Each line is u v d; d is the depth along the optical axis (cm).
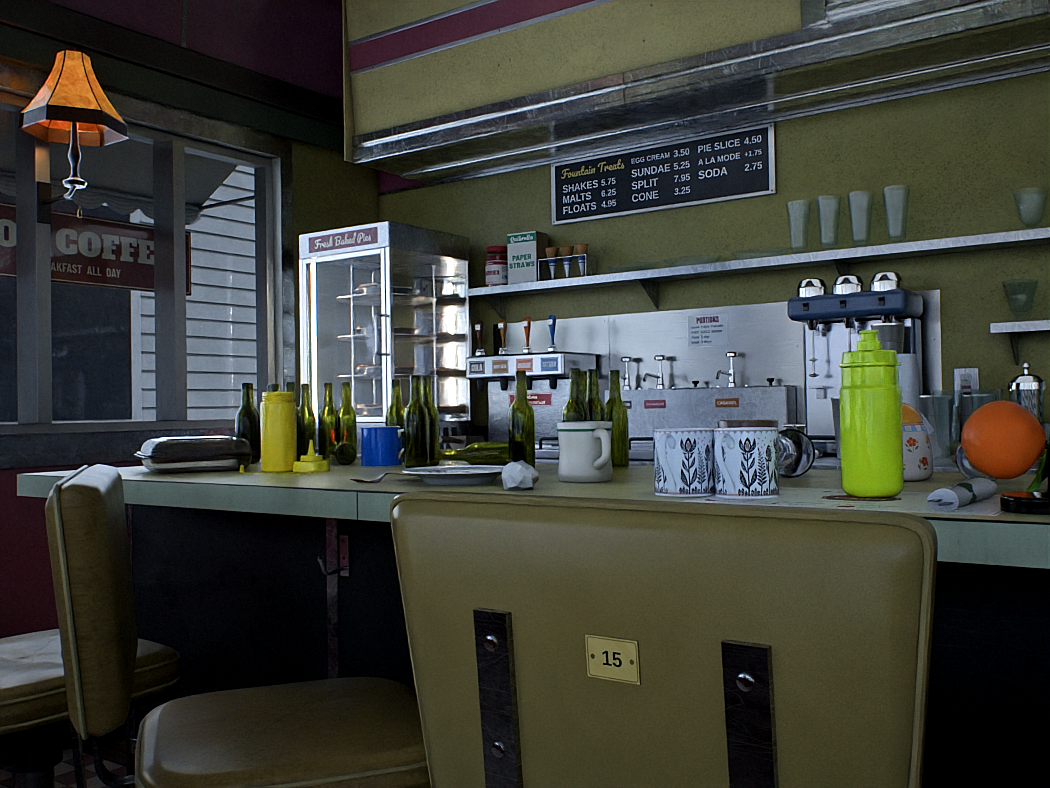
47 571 310.4
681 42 303.2
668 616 68.8
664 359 351.0
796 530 63.5
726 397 333.1
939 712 122.9
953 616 122.0
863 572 60.8
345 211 420.3
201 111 358.0
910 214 307.7
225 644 202.0
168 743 120.0
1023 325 273.8
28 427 311.5
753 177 335.8
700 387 339.2
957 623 121.7
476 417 405.7
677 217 353.7
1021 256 289.7
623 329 366.1
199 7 357.9
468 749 80.4
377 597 177.7
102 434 326.7
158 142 355.4
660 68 306.0
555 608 74.3
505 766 77.5
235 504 163.2
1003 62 279.2
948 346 301.2
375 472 188.7
